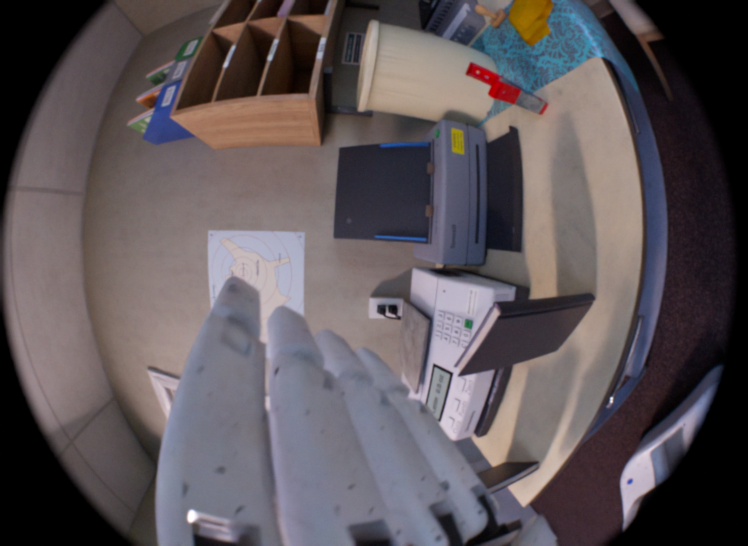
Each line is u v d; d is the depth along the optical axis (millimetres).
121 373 639
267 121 508
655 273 335
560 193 279
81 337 466
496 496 802
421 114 492
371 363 86
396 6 670
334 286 777
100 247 575
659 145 277
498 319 185
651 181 318
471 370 235
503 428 346
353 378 64
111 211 576
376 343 822
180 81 365
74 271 469
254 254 722
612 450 341
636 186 136
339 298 784
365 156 560
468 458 1483
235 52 380
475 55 359
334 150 728
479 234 477
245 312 51
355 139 734
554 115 256
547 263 315
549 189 303
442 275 460
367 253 782
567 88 206
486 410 376
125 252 617
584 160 219
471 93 404
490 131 450
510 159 382
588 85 162
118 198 580
